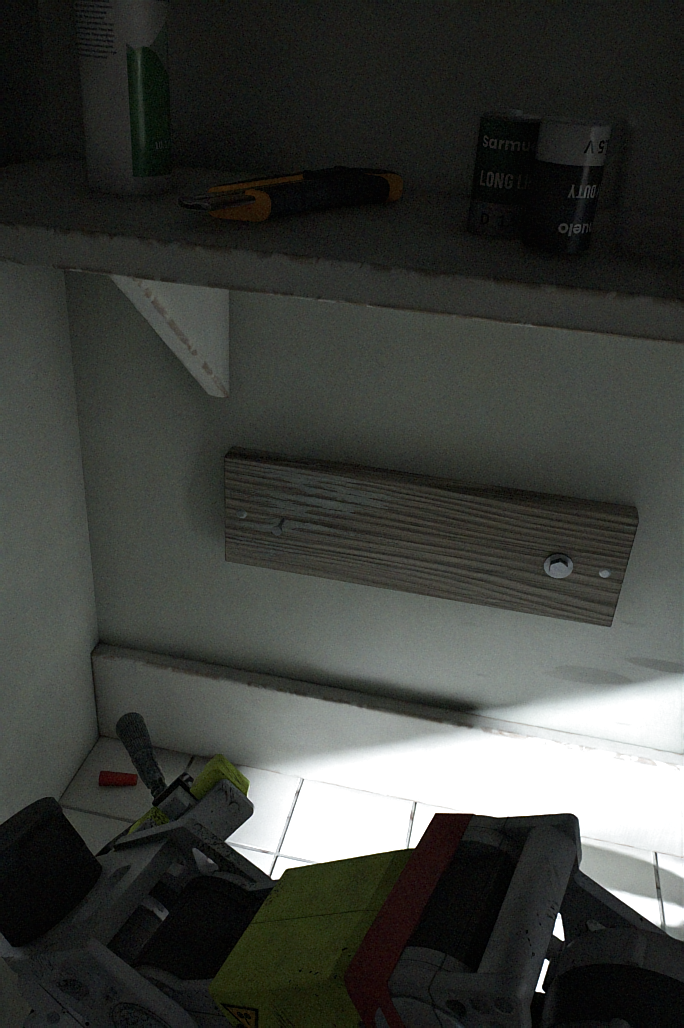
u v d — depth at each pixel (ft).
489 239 1.484
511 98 1.782
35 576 2.272
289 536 2.314
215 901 1.306
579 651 2.378
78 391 2.325
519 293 1.251
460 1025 0.886
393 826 2.619
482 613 2.386
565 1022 0.956
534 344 2.009
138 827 1.718
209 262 1.327
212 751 2.769
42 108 1.967
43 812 1.409
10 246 1.384
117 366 2.265
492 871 1.029
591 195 1.335
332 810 2.658
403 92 1.819
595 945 1.027
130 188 1.627
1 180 1.681
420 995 0.899
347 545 2.289
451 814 1.130
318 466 2.220
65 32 1.904
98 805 2.618
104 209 1.502
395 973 0.923
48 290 2.114
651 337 1.241
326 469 2.208
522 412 2.092
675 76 1.704
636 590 2.253
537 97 1.771
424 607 2.417
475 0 1.714
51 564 2.348
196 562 2.511
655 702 2.404
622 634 2.324
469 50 1.757
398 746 2.592
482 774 2.574
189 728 2.742
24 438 2.112
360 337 2.089
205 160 1.970
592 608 2.222
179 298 1.785
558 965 1.064
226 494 2.294
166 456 2.363
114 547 2.549
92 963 1.193
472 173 1.864
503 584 2.244
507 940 0.900
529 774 2.536
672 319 1.224
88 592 2.606
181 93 1.913
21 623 2.238
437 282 1.269
